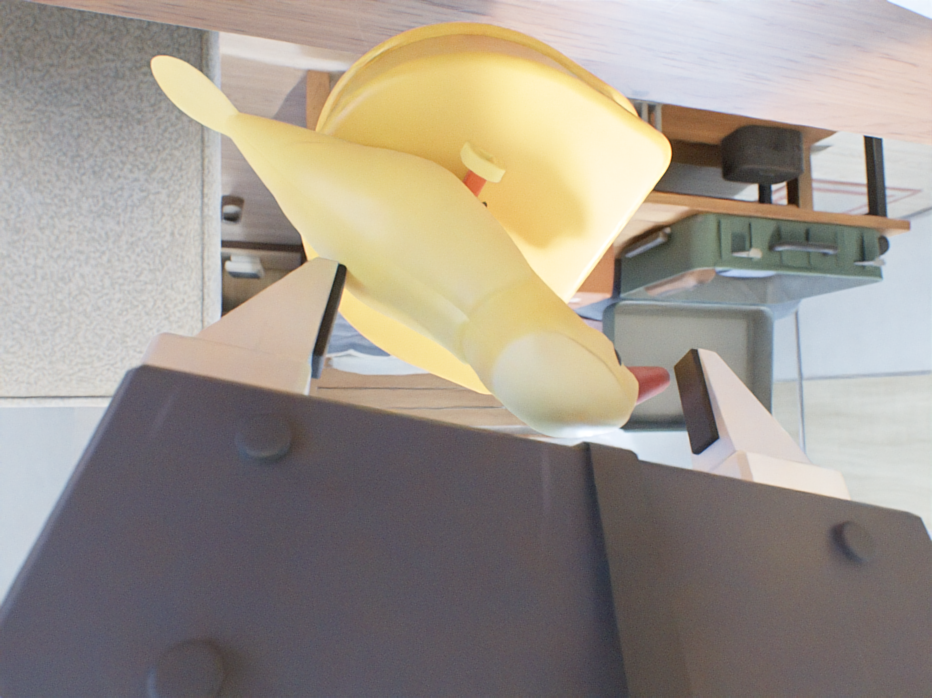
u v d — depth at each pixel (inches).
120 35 20.49
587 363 4.15
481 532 2.83
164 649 2.18
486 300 4.46
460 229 4.54
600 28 9.20
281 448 2.72
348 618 2.43
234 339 3.91
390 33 9.30
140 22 20.55
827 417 125.92
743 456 4.52
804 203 77.94
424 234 4.51
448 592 2.61
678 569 3.02
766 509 3.44
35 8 20.22
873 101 11.49
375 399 141.08
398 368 127.38
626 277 61.95
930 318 105.30
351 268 4.76
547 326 4.24
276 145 4.84
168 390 2.80
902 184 94.15
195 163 20.94
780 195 98.31
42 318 20.19
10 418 97.86
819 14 8.90
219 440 2.73
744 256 51.37
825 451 126.26
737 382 5.26
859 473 118.37
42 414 109.55
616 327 67.98
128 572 2.30
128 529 2.39
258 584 2.41
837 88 11.01
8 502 97.73
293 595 2.42
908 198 100.66
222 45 56.76
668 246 54.60
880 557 3.47
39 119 20.21
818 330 128.54
